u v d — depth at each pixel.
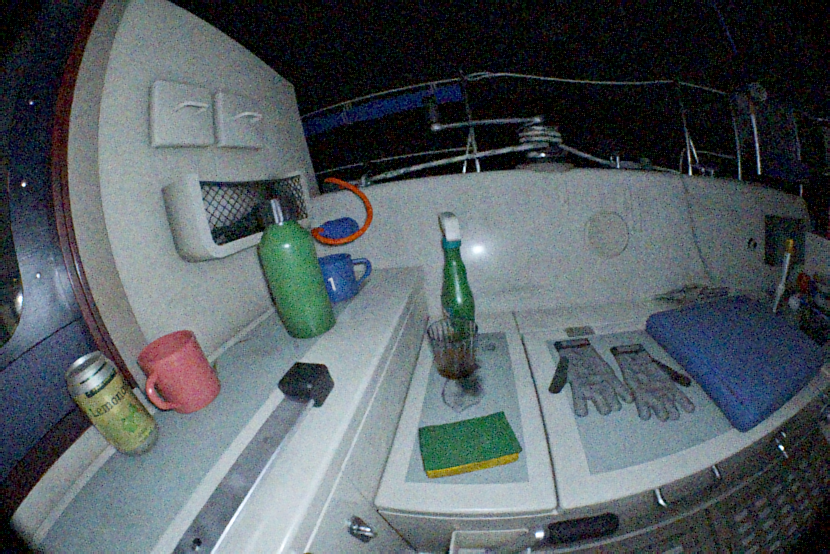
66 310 0.161
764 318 0.257
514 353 0.475
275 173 0.541
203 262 0.360
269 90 0.479
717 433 0.172
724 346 0.256
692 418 0.218
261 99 0.460
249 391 0.264
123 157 0.200
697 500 0.202
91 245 0.167
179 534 0.081
